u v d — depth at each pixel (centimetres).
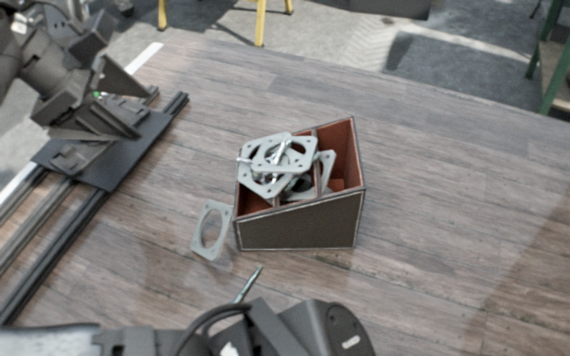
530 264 56.5
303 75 87.8
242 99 83.0
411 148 72.9
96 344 22.7
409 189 66.8
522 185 66.5
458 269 56.8
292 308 27.4
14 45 37.5
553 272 55.3
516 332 49.9
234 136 76.0
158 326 52.7
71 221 61.7
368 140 74.5
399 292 55.0
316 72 88.4
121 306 54.5
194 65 91.5
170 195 67.3
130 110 76.2
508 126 76.3
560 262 56.3
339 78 86.9
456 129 76.0
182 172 70.6
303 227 56.0
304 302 27.0
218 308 24.8
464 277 55.9
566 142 73.1
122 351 23.7
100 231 62.8
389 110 79.8
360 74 87.7
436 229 61.5
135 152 70.3
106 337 23.1
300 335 26.0
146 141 72.0
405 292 55.0
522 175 68.0
